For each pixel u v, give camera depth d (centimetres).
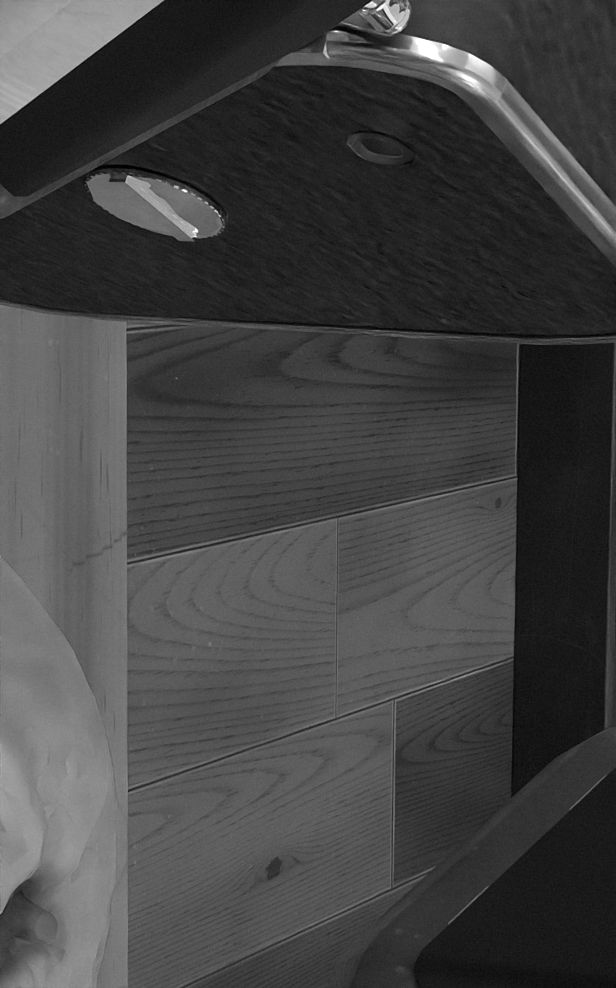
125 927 42.1
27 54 8.8
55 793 16.0
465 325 31.9
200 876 176.3
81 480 40.1
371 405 190.3
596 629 208.1
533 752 213.0
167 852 172.7
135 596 167.0
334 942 192.4
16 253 34.1
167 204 30.5
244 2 8.0
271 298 33.0
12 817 15.4
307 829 187.7
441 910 10.5
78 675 17.2
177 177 29.7
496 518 208.5
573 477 207.8
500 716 212.1
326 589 187.1
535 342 31.7
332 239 30.3
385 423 192.2
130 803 168.5
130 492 165.6
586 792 11.0
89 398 40.1
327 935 191.4
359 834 194.1
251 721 180.1
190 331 169.8
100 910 17.0
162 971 173.4
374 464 191.4
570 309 30.3
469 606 205.9
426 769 202.1
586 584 208.2
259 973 183.8
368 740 194.1
